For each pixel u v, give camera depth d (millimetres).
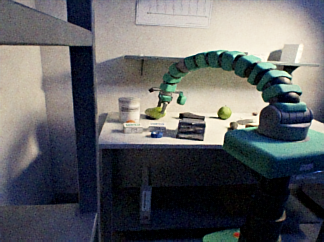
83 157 484
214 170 2008
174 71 1362
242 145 890
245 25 1614
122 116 1427
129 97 1428
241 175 2055
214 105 1797
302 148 846
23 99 1317
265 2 1574
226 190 1754
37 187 1550
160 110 1525
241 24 1609
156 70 1658
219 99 1784
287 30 1655
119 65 1620
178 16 1547
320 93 1854
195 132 1289
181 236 1669
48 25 194
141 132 1295
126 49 1588
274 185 990
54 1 1446
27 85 1364
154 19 1538
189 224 1553
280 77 958
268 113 927
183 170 1976
